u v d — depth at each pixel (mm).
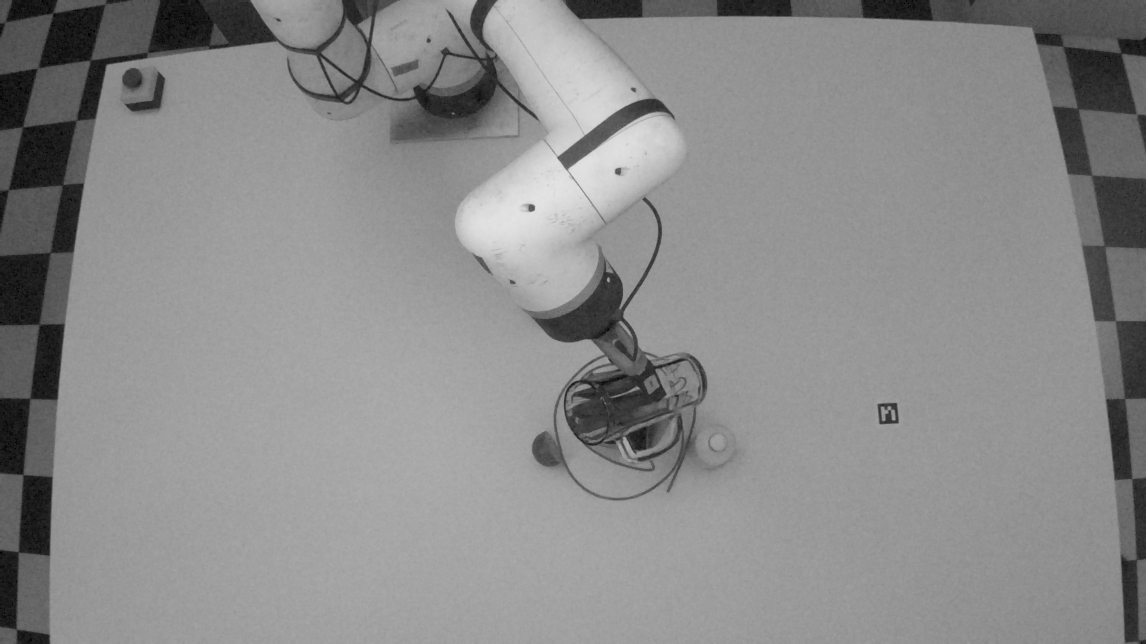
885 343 1406
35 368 2368
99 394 1427
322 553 1355
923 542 1329
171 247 1485
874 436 1371
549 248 797
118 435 1409
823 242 1449
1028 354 1393
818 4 2558
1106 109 2457
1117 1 2287
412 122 1513
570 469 1375
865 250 1443
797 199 1468
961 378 1388
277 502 1376
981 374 1388
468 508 1366
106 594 1346
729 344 1414
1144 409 2238
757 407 1389
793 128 1499
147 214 1502
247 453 1396
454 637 1320
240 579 1348
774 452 1371
